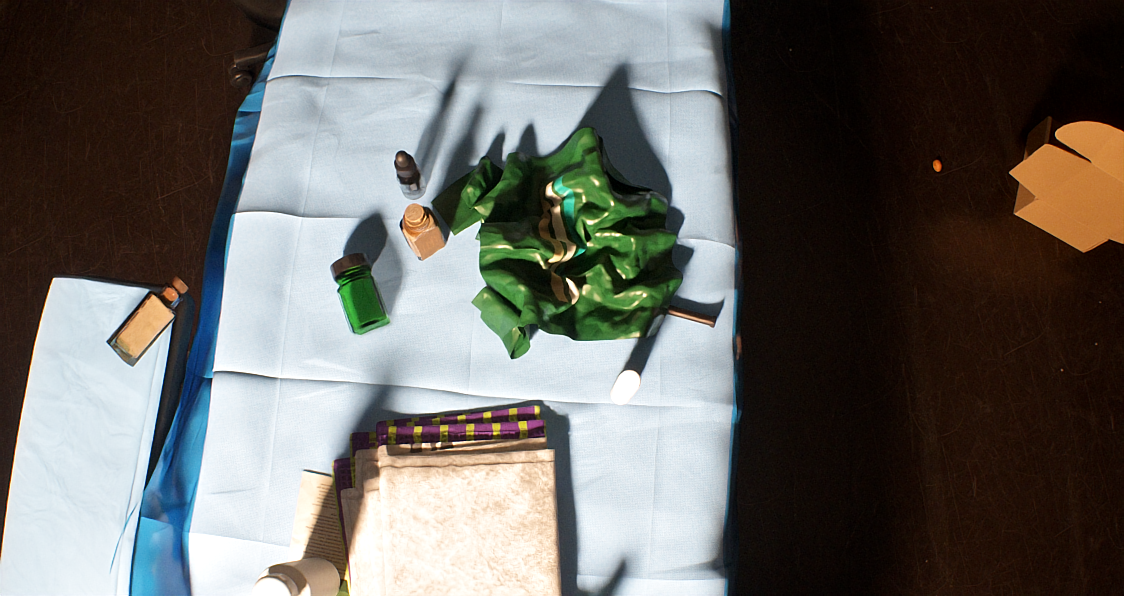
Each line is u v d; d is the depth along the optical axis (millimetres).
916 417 1545
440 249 856
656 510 789
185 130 1702
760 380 1567
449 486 759
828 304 1600
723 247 858
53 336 771
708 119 886
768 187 1658
